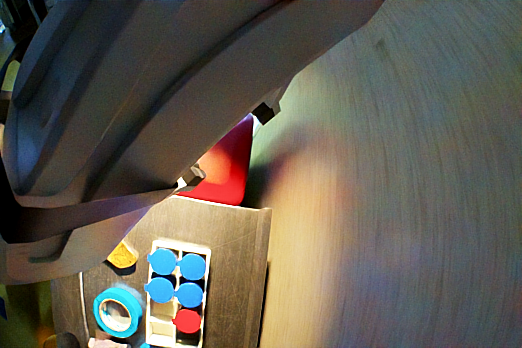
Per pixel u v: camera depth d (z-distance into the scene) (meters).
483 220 0.094
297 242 0.420
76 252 0.056
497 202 0.084
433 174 0.156
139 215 0.076
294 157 0.534
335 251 0.289
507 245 0.066
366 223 0.240
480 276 0.082
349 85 0.328
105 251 0.076
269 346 0.408
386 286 0.178
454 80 0.130
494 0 0.050
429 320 0.111
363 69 0.290
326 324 0.251
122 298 0.314
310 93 0.499
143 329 0.332
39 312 0.652
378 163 0.239
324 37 0.060
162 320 0.325
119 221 0.067
